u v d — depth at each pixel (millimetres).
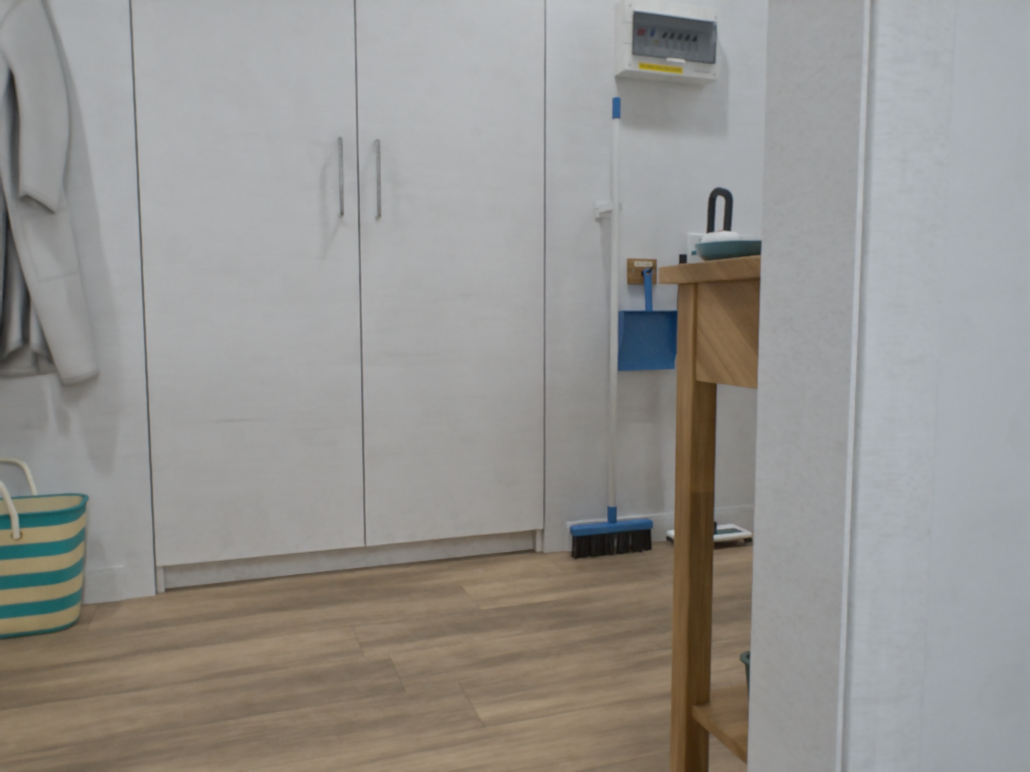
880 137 577
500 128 2269
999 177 633
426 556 2359
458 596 2062
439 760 1307
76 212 1938
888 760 624
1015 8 623
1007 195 637
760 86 2544
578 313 2402
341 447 2197
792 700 675
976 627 667
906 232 586
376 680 1592
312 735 1385
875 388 594
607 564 2322
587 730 1400
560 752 1330
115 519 2026
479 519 2351
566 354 2401
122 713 1462
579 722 1427
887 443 601
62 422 1967
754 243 954
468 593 2084
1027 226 647
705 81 2427
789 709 679
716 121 2502
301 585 2147
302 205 2108
